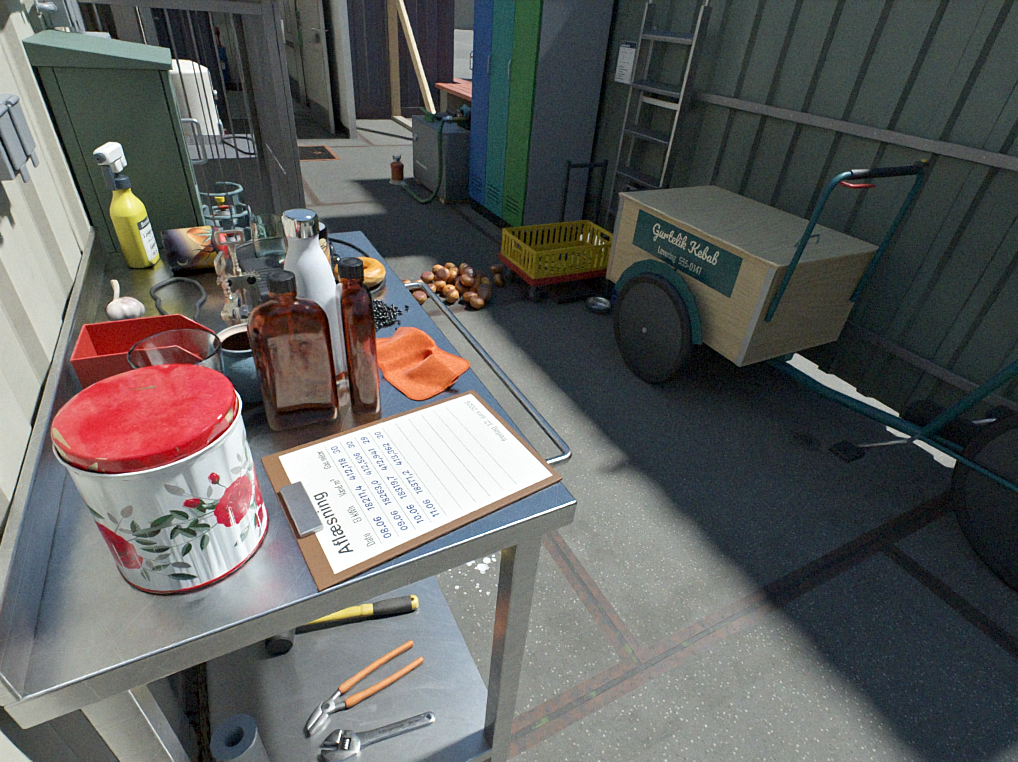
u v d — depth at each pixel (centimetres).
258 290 90.7
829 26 224.8
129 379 51.1
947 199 202.9
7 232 69.9
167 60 110.0
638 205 241.0
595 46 332.5
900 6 203.6
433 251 364.0
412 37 650.7
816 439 224.4
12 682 42.9
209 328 93.1
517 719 127.2
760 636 149.3
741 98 270.0
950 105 194.3
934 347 216.8
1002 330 196.3
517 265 309.3
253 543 56.4
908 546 180.1
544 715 128.4
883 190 221.6
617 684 135.7
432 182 460.1
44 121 102.4
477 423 76.5
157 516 46.9
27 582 48.9
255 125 268.6
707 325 219.6
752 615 154.5
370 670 111.3
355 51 700.5
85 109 105.9
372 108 743.9
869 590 164.5
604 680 136.2
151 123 111.7
